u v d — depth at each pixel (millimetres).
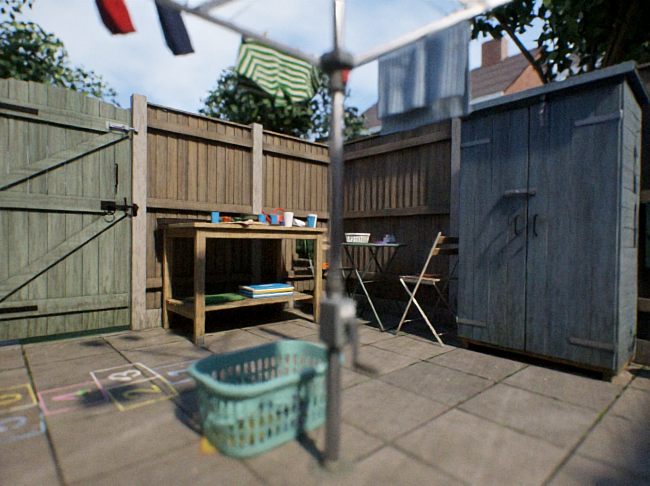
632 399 1776
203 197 3358
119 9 1326
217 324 3223
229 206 3481
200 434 1408
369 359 2325
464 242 2561
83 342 2620
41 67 11086
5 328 2455
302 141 4086
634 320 2224
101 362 2205
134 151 2921
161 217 3042
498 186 2391
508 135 2345
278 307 3759
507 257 2354
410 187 3563
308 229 3167
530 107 2250
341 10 1177
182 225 2668
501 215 2376
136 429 1438
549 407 1679
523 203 2279
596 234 2005
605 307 1976
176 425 1473
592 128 2019
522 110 2284
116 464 1213
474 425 1503
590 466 1238
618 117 1933
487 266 2443
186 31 1482
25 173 2491
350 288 4149
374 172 3891
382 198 3816
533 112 2237
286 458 1259
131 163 2952
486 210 2448
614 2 5026
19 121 2483
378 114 1850
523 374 2095
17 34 10780
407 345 2648
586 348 2038
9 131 2450
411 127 1755
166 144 3139
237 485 1118
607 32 5317
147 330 2983
